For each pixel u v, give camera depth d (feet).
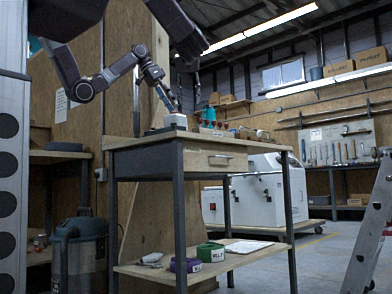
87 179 7.551
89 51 7.867
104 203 6.998
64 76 3.908
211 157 4.279
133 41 6.640
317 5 15.211
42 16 2.840
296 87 18.307
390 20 17.558
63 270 4.722
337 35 19.447
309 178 19.731
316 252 9.490
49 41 3.707
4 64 2.442
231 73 24.417
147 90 6.224
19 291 2.317
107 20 7.387
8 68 2.461
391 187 4.673
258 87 23.006
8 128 2.374
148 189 5.540
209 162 4.323
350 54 18.867
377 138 17.335
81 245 5.267
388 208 4.674
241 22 20.033
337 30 19.466
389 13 17.612
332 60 19.557
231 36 18.330
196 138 4.016
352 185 18.038
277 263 8.362
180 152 3.868
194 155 4.118
